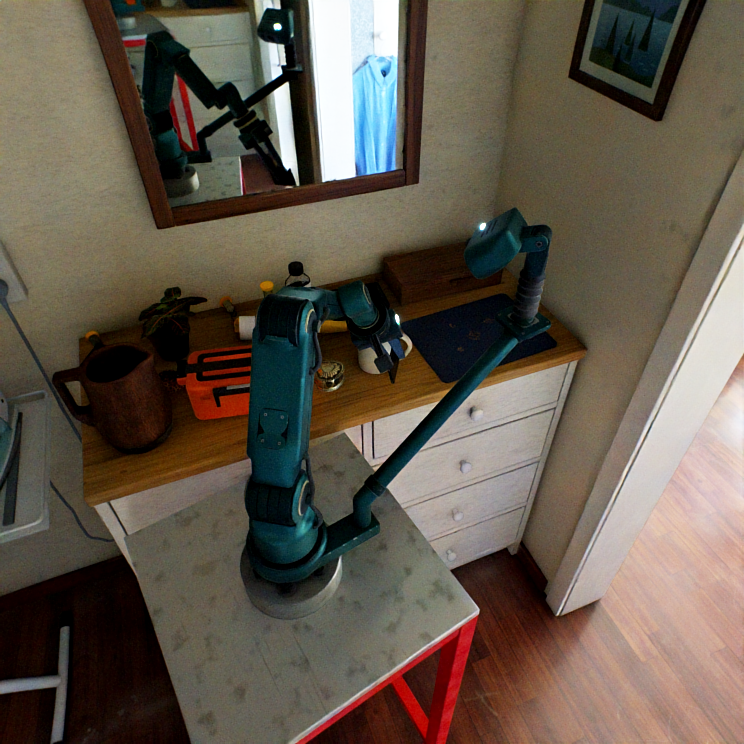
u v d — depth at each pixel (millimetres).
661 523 1975
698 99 873
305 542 770
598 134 1079
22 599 1739
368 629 823
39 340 1243
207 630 820
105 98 1005
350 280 1443
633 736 1522
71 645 1671
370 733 1514
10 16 906
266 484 713
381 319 912
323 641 810
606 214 1112
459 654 927
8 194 1044
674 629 1718
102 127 1031
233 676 777
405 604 849
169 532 932
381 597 857
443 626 827
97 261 1181
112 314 1269
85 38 946
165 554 904
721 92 839
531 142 1273
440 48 1170
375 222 1375
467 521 1604
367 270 1457
